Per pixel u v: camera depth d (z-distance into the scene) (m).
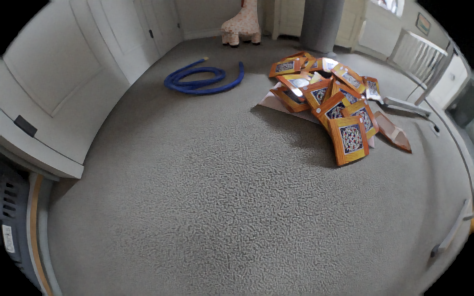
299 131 0.301
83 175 0.264
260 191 0.234
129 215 0.213
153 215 0.215
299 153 0.271
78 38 0.143
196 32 0.997
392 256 0.108
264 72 0.469
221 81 0.439
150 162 0.277
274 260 0.165
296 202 0.218
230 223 0.206
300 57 0.404
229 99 0.376
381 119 0.298
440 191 0.141
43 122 0.145
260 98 0.372
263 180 0.245
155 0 0.376
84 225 0.189
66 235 0.161
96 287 0.089
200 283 0.143
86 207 0.215
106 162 0.284
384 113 0.337
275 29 0.769
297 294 0.116
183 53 0.718
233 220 0.209
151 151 0.293
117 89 0.412
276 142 0.288
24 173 0.174
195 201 0.230
